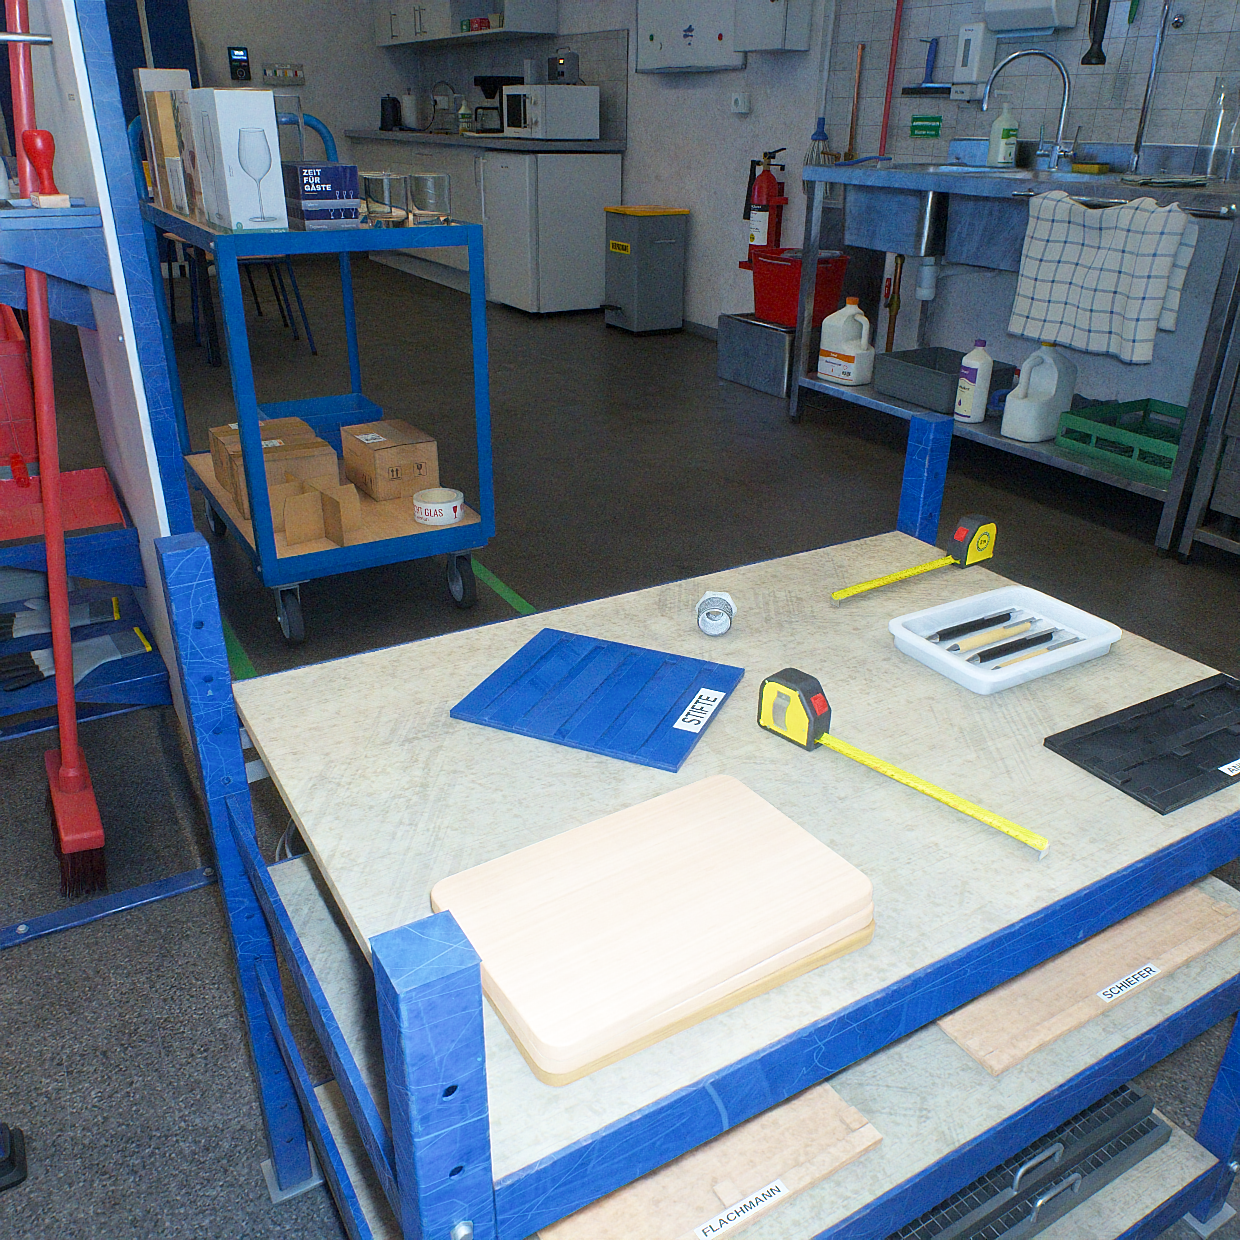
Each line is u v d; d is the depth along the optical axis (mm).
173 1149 1187
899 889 689
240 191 1876
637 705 890
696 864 652
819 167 3584
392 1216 1012
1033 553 2853
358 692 911
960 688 933
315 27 7509
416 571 2682
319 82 7654
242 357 1963
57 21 1170
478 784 789
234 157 1851
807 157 4485
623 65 5651
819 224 3718
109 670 1669
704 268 5428
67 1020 1352
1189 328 3330
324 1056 1306
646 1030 559
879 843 732
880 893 685
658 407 4212
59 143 1417
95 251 1222
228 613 2444
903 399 3614
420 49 7853
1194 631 2431
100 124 1163
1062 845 733
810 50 4473
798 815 760
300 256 8026
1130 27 3283
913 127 4080
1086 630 1015
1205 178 2778
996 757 833
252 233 1896
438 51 7575
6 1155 1141
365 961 900
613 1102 537
